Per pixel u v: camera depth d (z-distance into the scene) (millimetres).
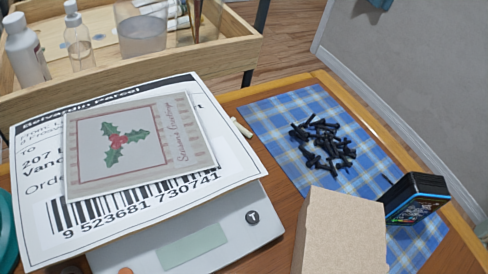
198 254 248
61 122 262
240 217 278
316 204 265
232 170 264
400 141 1533
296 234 293
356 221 257
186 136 273
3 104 265
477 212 1177
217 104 324
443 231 322
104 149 247
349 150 373
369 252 236
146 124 275
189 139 271
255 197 292
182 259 242
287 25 2267
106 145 250
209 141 277
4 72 317
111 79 339
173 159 253
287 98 451
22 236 184
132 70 347
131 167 240
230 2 2414
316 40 1934
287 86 476
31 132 248
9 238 216
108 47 444
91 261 216
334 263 226
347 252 234
